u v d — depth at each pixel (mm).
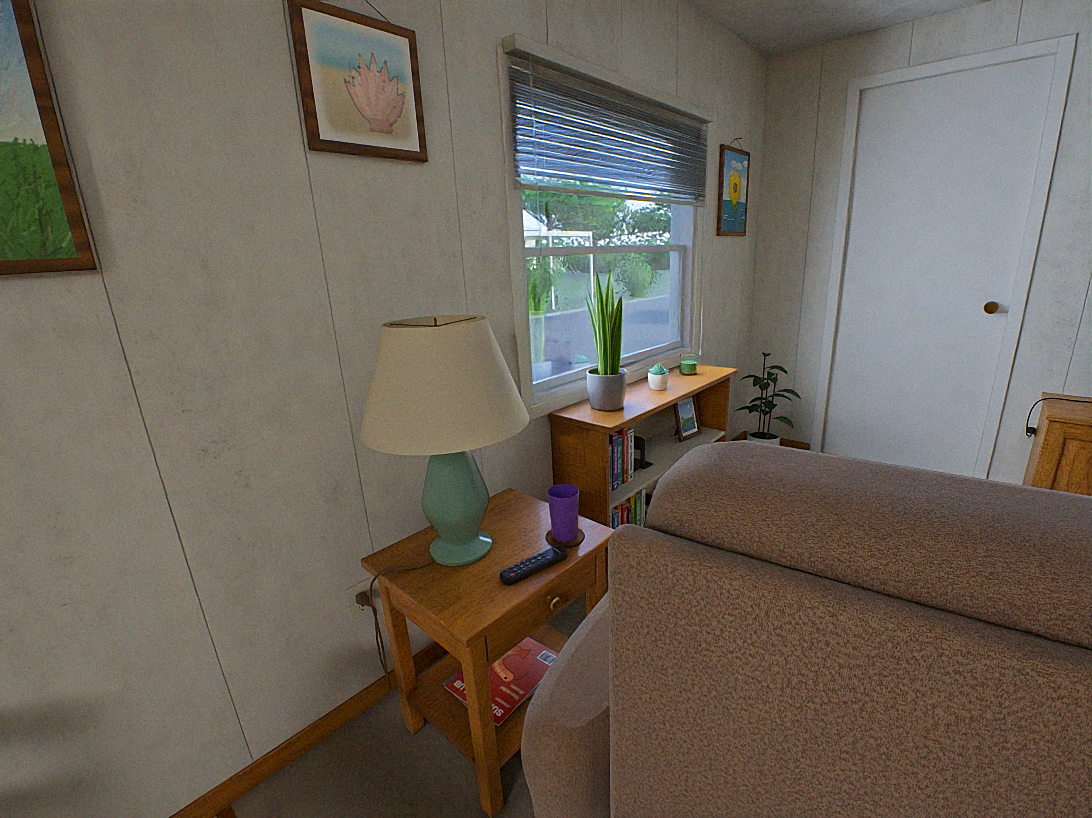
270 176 1031
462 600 1037
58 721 906
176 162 909
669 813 527
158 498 978
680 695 473
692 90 2184
